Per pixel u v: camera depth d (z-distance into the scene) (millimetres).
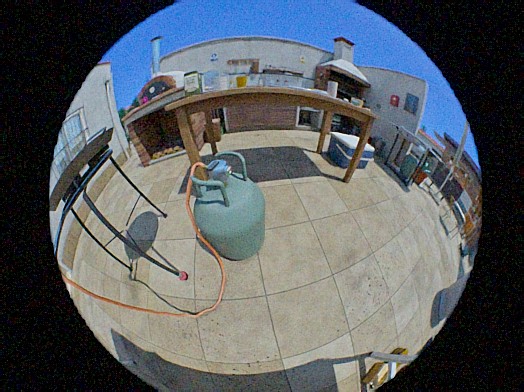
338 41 844
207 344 299
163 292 453
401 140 1309
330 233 773
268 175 1187
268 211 900
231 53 1211
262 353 296
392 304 335
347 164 1300
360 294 467
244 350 304
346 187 1102
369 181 1205
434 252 413
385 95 1175
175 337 273
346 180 1119
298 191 1044
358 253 654
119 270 422
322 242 731
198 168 737
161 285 480
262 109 1861
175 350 202
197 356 221
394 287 416
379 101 1422
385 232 735
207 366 183
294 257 674
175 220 818
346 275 568
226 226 373
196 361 191
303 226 816
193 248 686
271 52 1308
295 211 901
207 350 270
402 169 1286
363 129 737
